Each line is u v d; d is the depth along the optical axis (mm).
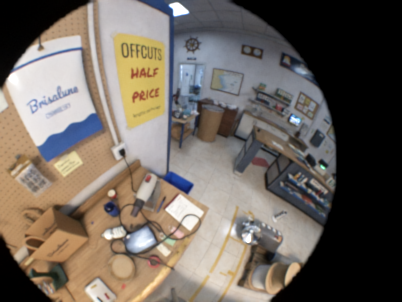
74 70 202
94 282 271
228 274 716
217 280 693
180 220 544
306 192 798
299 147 1637
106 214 569
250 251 855
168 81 684
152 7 208
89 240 441
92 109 336
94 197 586
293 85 1022
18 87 84
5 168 133
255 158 2182
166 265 370
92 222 522
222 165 2036
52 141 258
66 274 255
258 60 1335
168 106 842
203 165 2047
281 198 1306
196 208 591
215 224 1229
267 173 1679
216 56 1993
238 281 608
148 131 793
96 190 617
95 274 308
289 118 1546
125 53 344
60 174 366
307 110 1008
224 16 707
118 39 271
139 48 371
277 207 1209
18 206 191
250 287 437
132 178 774
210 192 1604
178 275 807
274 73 1253
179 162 2120
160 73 583
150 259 383
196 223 533
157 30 351
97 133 454
